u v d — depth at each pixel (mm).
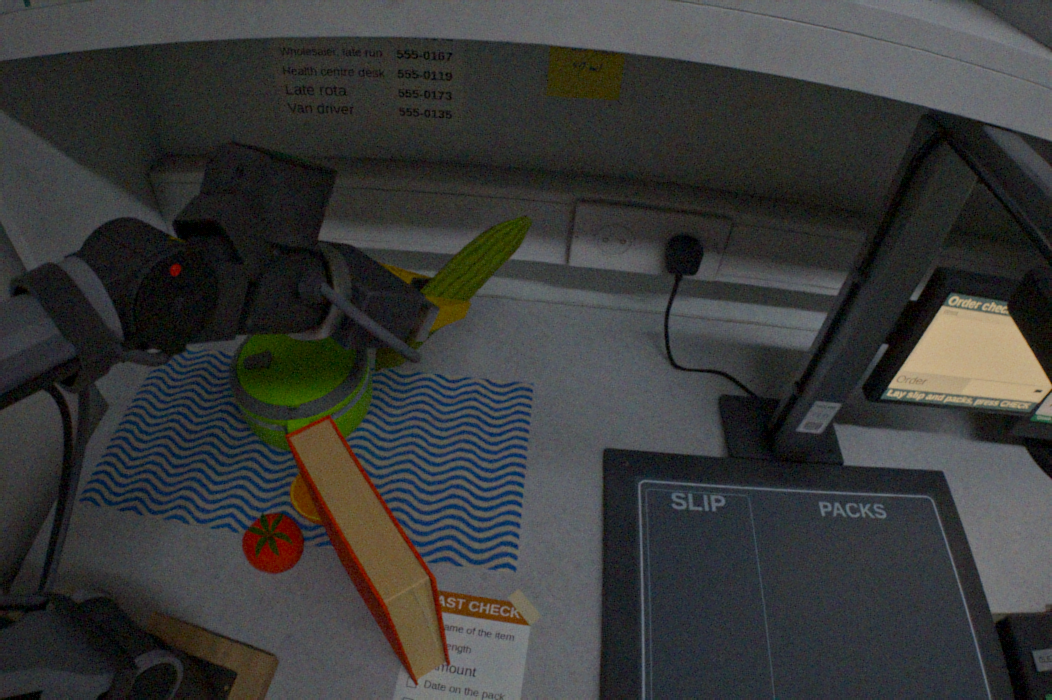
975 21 317
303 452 396
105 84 554
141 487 588
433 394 698
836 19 298
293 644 493
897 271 442
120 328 246
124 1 319
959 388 512
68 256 252
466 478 623
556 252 697
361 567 341
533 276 789
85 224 564
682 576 543
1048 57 284
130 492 583
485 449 649
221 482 600
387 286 406
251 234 303
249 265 308
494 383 713
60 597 330
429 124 644
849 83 324
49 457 581
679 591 532
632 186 656
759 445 648
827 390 551
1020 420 594
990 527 588
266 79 614
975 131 332
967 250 624
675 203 637
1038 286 254
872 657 482
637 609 520
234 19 330
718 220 633
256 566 512
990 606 521
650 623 511
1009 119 318
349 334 387
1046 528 583
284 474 613
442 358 738
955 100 317
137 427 641
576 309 809
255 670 458
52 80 476
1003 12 351
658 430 676
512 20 324
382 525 364
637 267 690
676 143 632
